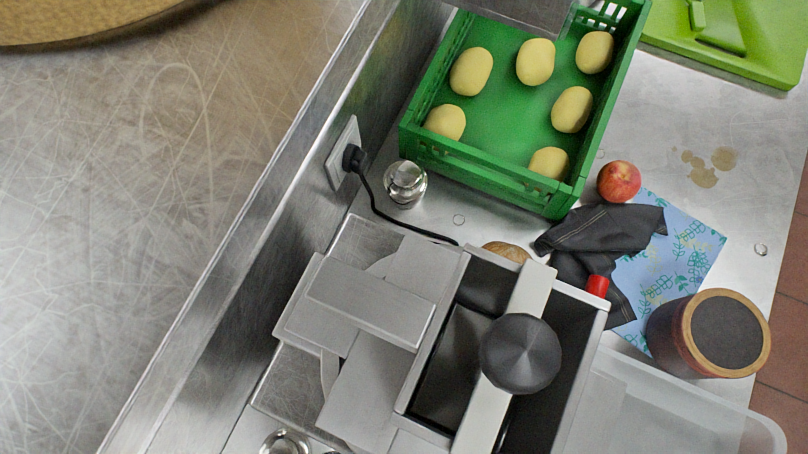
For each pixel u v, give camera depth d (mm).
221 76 222
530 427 417
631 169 847
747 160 921
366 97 748
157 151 211
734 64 963
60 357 185
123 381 182
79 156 210
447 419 495
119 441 184
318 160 668
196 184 206
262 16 232
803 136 935
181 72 223
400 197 822
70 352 185
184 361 207
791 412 1534
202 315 206
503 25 1007
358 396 504
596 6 1034
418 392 504
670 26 992
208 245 198
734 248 869
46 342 186
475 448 332
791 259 1685
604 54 923
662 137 938
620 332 823
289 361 598
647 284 847
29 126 215
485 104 950
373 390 506
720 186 906
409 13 780
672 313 754
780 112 952
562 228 845
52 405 179
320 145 653
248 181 206
